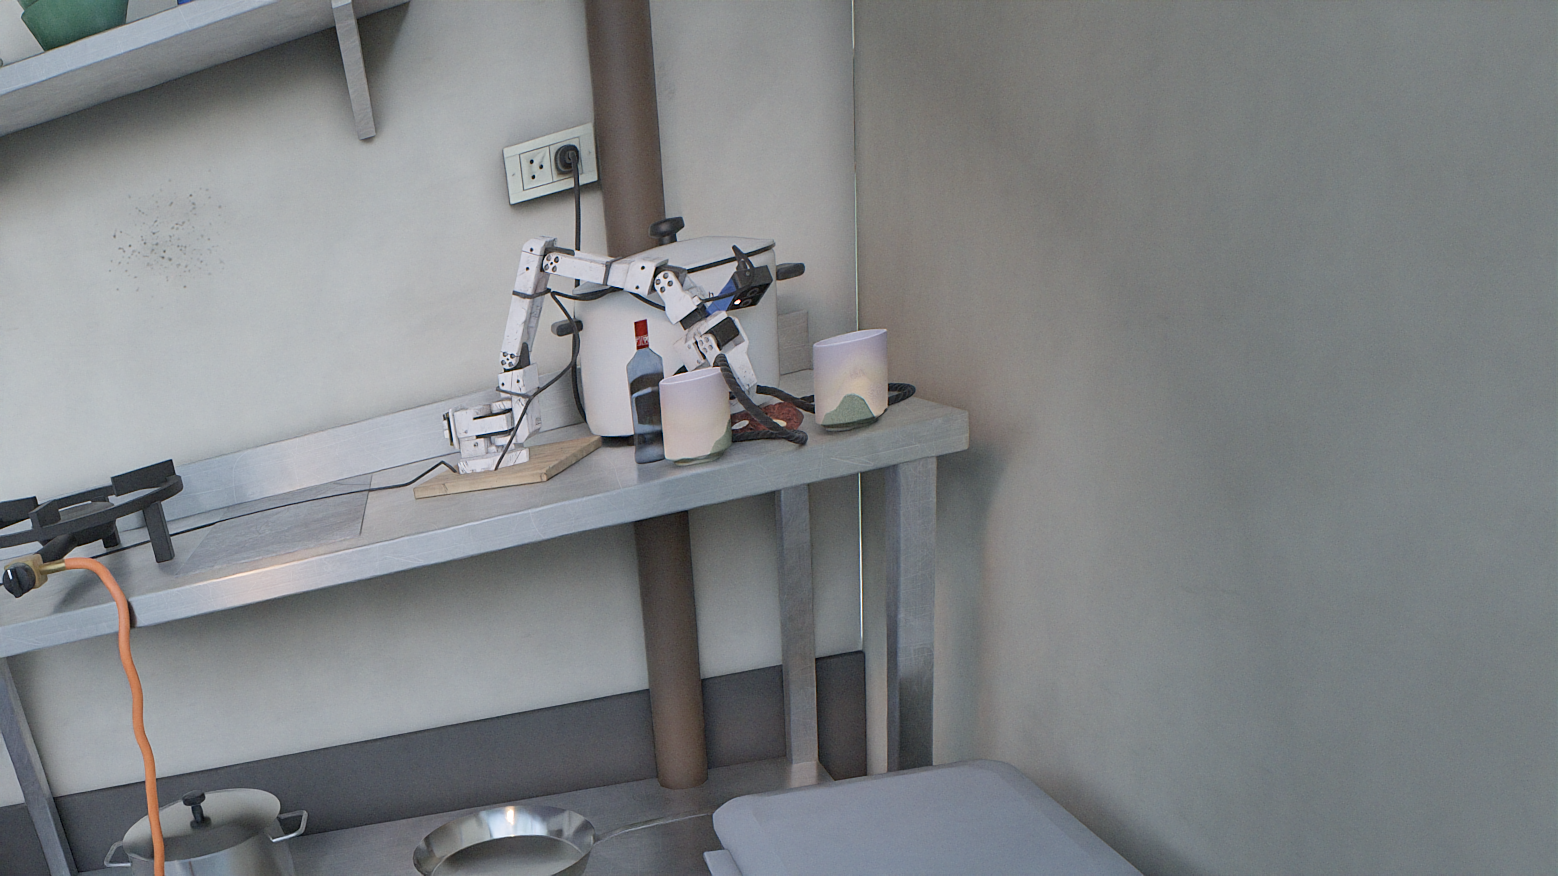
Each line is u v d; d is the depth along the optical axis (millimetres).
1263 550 910
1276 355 862
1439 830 781
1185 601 1019
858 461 1250
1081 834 1086
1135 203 1001
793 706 1881
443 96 1638
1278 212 838
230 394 1858
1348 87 760
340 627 2005
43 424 1921
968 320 1343
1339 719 857
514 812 1929
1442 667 758
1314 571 859
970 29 1234
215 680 2081
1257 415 893
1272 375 870
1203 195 914
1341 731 857
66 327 1848
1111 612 1140
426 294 1754
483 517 1338
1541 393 660
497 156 1662
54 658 2106
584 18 1576
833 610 1877
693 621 1834
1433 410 734
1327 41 771
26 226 1790
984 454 1356
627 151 1552
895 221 1501
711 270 1387
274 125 1683
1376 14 730
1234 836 1003
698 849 1754
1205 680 1009
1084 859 1045
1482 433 702
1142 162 983
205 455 1907
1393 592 788
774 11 1544
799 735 1901
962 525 1445
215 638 2046
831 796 1261
